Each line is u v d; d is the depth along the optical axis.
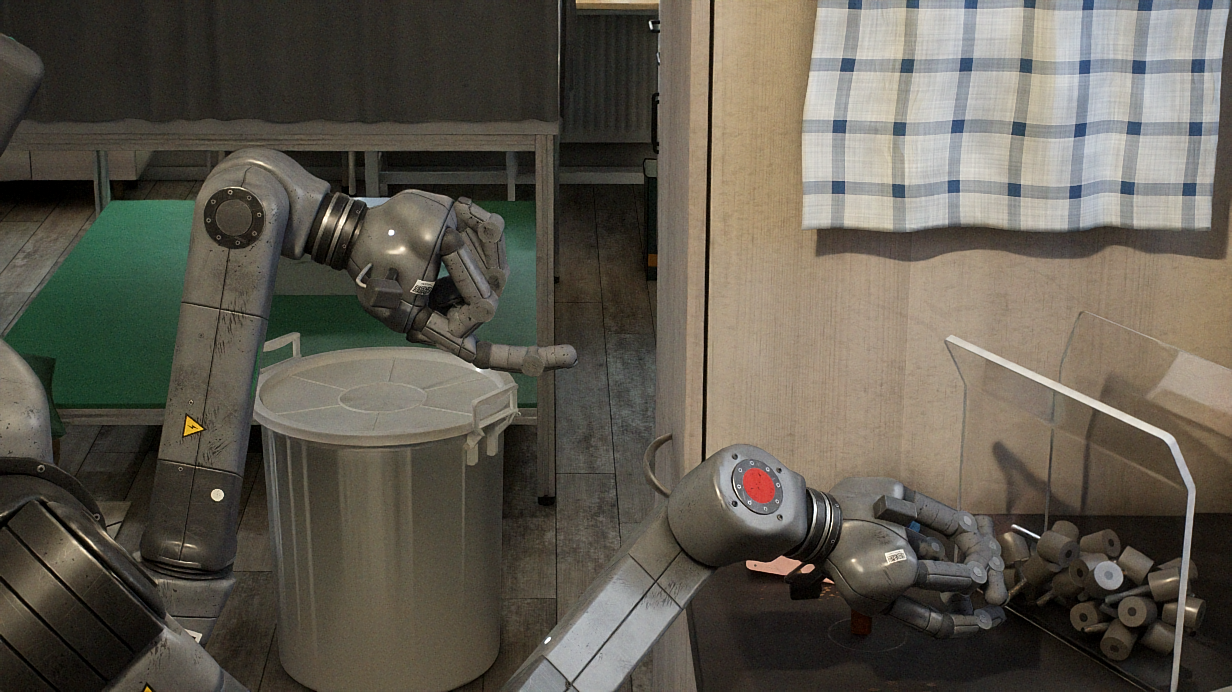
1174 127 2.123
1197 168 2.133
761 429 2.260
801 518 1.769
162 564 1.758
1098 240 2.209
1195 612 1.937
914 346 2.238
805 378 2.245
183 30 4.348
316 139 4.453
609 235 6.747
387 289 1.727
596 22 7.128
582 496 4.763
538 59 4.389
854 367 2.243
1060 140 2.107
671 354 2.499
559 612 4.212
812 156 2.115
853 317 2.226
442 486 3.753
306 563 3.806
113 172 6.930
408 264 1.769
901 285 2.217
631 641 1.724
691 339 2.229
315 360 4.034
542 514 4.667
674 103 2.419
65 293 5.355
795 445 2.267
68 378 4.767
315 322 5.151
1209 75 2.104
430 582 3.800
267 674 3.959
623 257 6.520
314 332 5.080
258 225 1.702
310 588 3.818
